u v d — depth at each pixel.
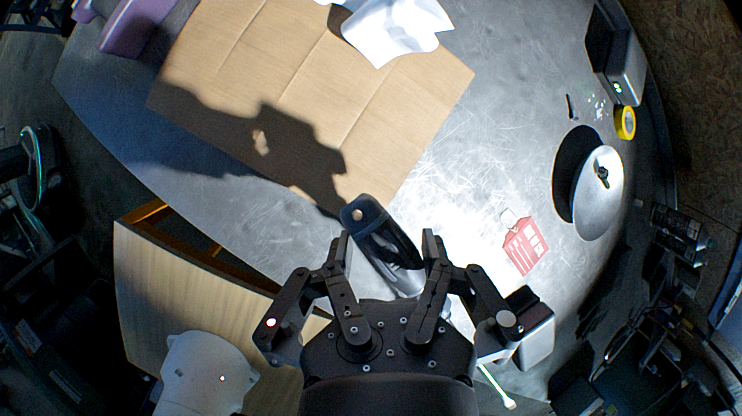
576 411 0.474
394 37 0.186
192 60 0.184
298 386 0.417
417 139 0.247
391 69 0.219
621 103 0.238
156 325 0.335
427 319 0.110
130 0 0.095
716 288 0.222
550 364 0.472
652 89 0.228
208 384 0.280
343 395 0.069
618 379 0.898
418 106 0.235
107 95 0.173
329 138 0.236
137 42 0.147
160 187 0.229
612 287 0.373
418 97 0.232
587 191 0.291
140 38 0.147
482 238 0.305
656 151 0.309
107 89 0.170
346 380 0.074
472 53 0.225
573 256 0.348
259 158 0.233
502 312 0.116
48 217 0.867
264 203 0.254
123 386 1.030
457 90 0.233
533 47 0.225
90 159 0.866
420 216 0.283
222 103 0.207
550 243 0.328
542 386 0.517
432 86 0.229
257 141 0.227
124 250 0.282
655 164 0.321
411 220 0.283
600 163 0.278
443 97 0.234
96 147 0.856
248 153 0.229
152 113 0.198
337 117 0.230
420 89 0.229
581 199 0.294
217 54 0.188
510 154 0.271
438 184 0.272
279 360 0.117
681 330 0.509
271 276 0.284
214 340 0.344
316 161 0.242
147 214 0.330
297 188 0.248
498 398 2.154
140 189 1.003
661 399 0.510
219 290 0.326
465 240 0.302
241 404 0.316
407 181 0.267
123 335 0.335
